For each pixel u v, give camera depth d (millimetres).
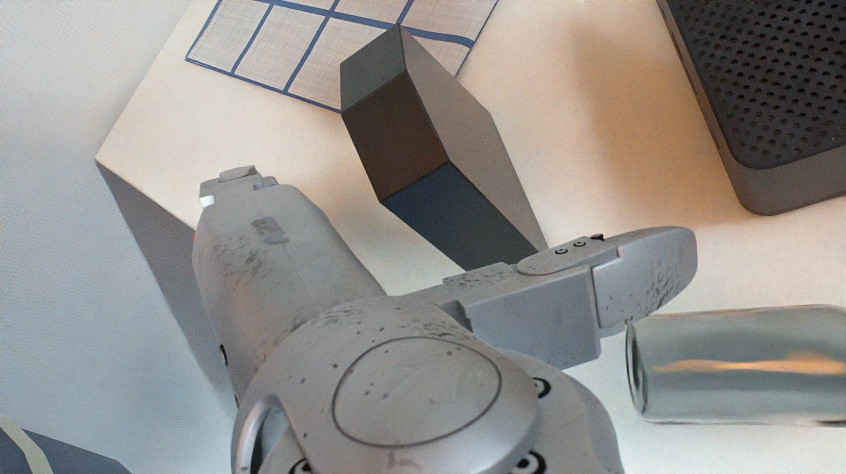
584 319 162
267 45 439
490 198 233
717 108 226
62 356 561
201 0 512
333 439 89
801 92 216
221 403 729
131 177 474
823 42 216
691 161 271
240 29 461
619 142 291
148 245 581
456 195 223
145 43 511
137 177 470
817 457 216
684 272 184
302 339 118
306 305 136
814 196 235
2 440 249
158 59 513
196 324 658
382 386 93
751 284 244
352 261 152
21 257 503
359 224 350
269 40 440
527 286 157
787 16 226
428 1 376
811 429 219
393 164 217
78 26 471
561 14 332
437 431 83
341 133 382
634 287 173
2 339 516
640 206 276
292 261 147
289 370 111
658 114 286
